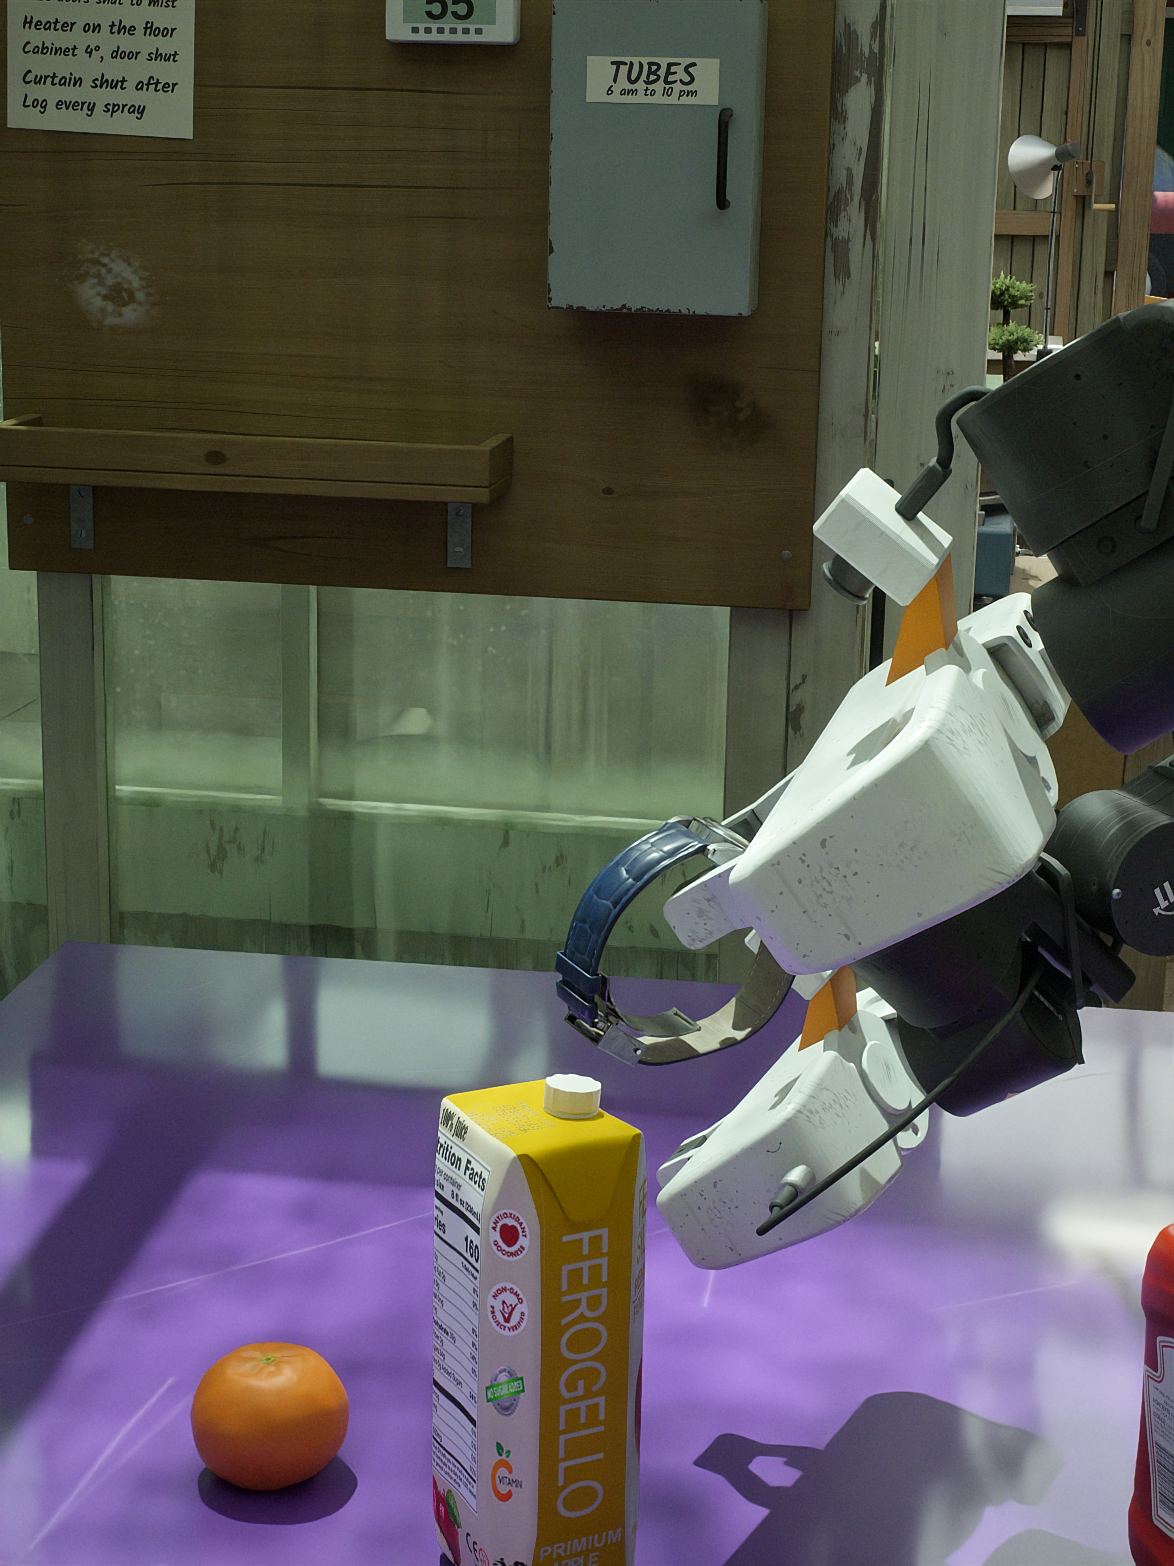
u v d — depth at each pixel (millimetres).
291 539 2008
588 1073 1583
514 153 1911
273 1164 1440
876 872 726
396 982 1736
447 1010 1685
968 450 2012
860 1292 1301
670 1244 1351
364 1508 1094
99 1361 1214
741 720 2003
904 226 1979
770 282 1903
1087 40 7865
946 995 1028
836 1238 1362
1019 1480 1128
